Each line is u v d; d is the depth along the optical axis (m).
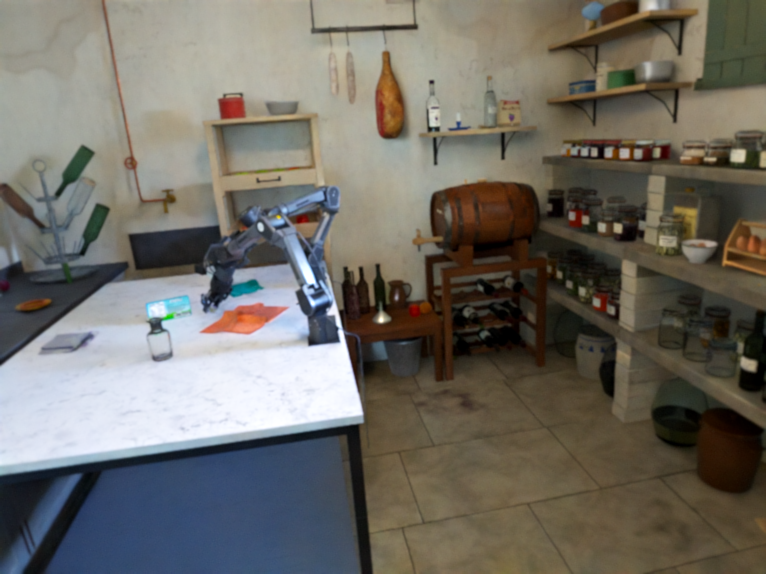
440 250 3.363
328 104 3.000
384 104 2.739
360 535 1.261
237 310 1.783
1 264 2.751
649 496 2.057
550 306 3.478
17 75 2.680
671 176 2.171
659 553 1.780
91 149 2.841
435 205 3.175
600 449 2.379
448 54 3.042
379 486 2.241
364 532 1.261
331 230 3.202
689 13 2.256
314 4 2.844
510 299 3.549
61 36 2.669
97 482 2.021
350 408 1.187
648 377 2.509
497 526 1.965
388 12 2.922
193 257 3.080
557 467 2.279
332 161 3.091
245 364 1.463
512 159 3.284
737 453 1.968
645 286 2.367
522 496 2.116
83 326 1.885
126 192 2.933
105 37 2.707
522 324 3.618
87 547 1.683
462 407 2.832
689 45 2.344
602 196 3.181
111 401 1.297
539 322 3.147
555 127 3.277
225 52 2.830
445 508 2.081
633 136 2.820
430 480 2.257
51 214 2.648
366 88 3.013
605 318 2.605
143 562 1.608
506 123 3.072
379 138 3.103
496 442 2.495
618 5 2.506
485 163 3.260
